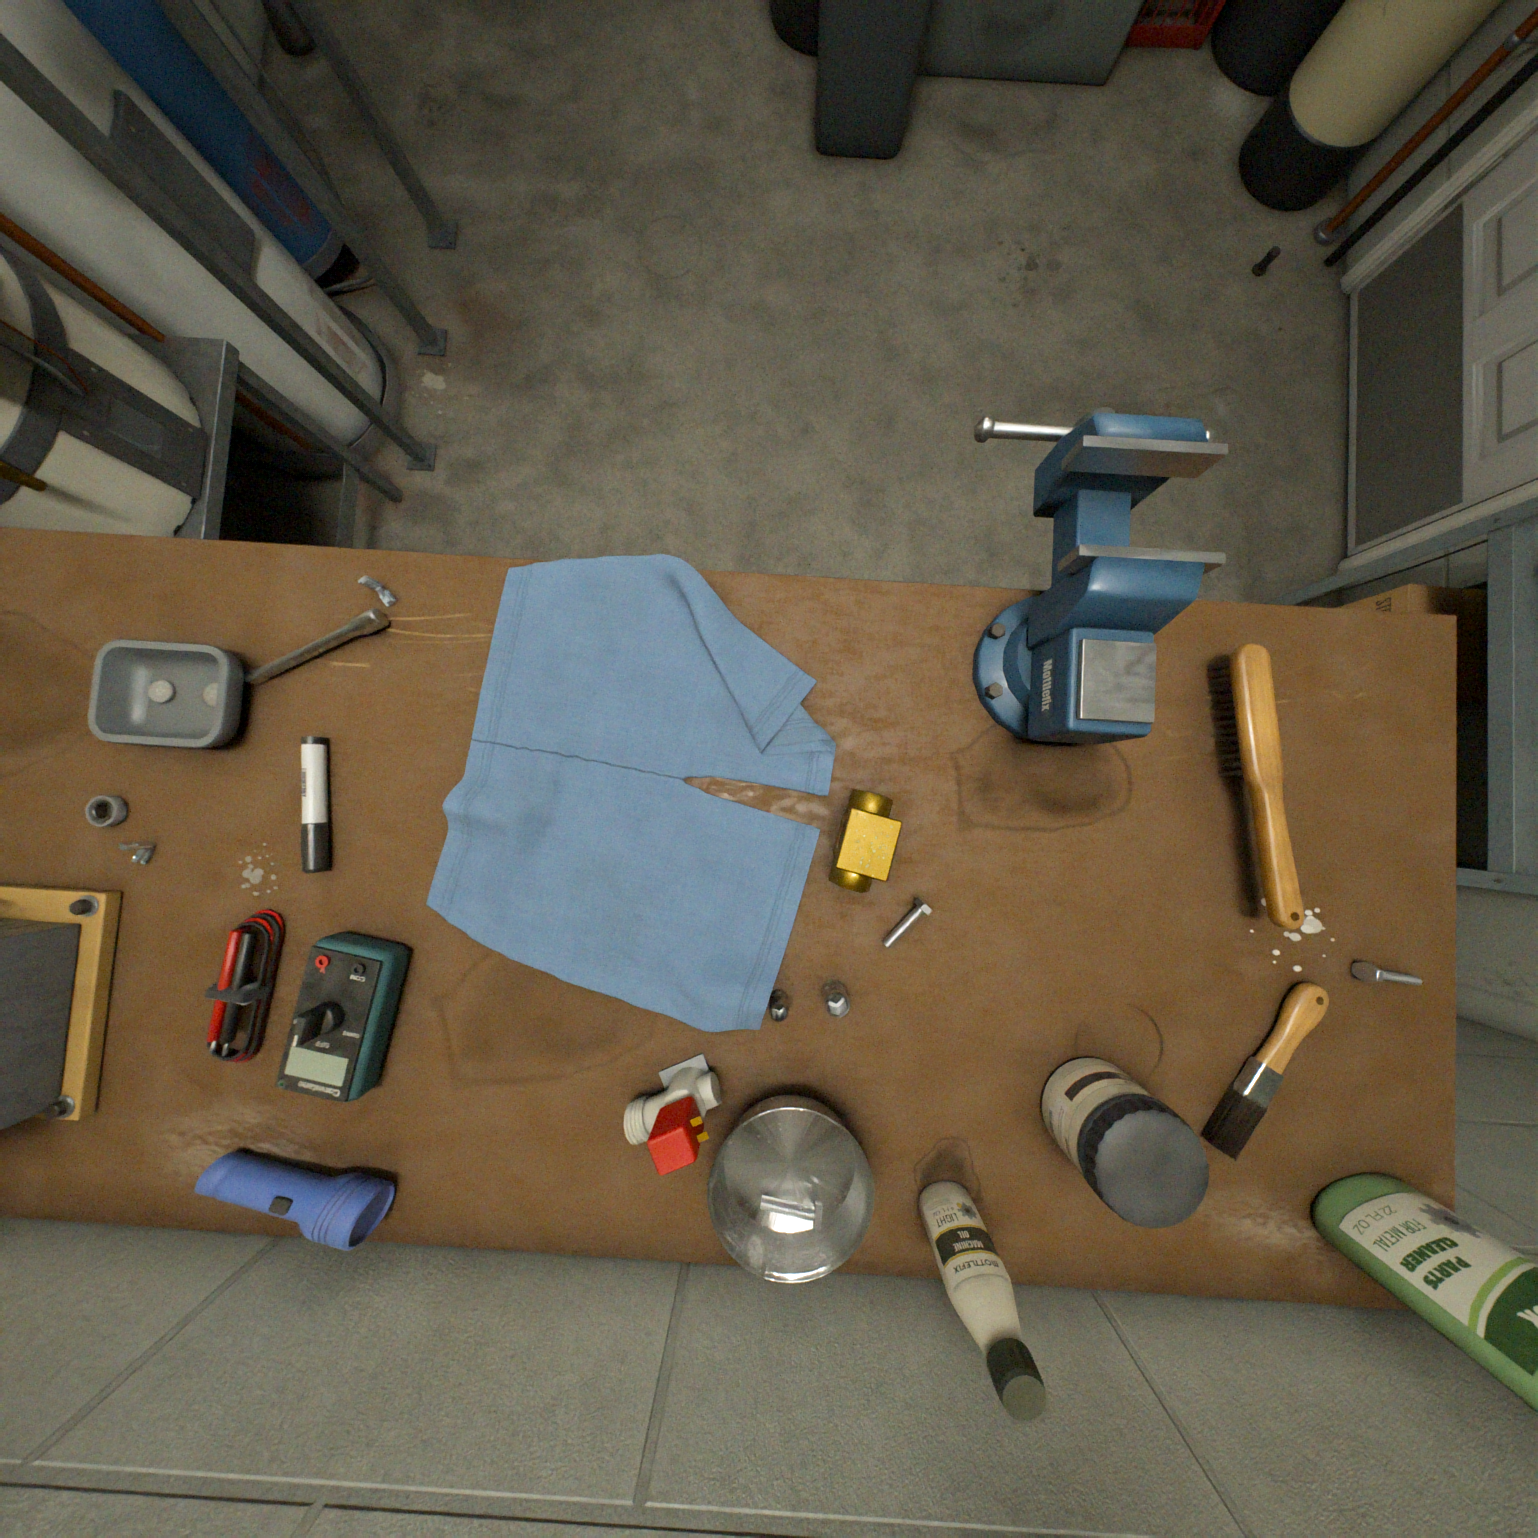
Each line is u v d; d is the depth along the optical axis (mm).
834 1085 396
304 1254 381
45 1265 361
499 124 1367
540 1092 396
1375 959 400
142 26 877
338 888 403
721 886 401
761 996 371
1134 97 1369
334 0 1384
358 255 1109
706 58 1375
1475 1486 287
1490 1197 520
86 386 723
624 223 1354
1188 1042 398
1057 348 1338
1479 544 1052
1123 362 1336
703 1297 367
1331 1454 298
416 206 1272
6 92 684
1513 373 1019
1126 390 1333
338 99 1371
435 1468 268
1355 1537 264
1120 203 1356
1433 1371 348
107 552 416
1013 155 1362
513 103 1370
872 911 402
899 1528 257
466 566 415
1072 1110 359
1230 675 386
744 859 402
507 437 1328
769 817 404
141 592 414
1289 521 1316
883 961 401
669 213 1356
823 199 1357
